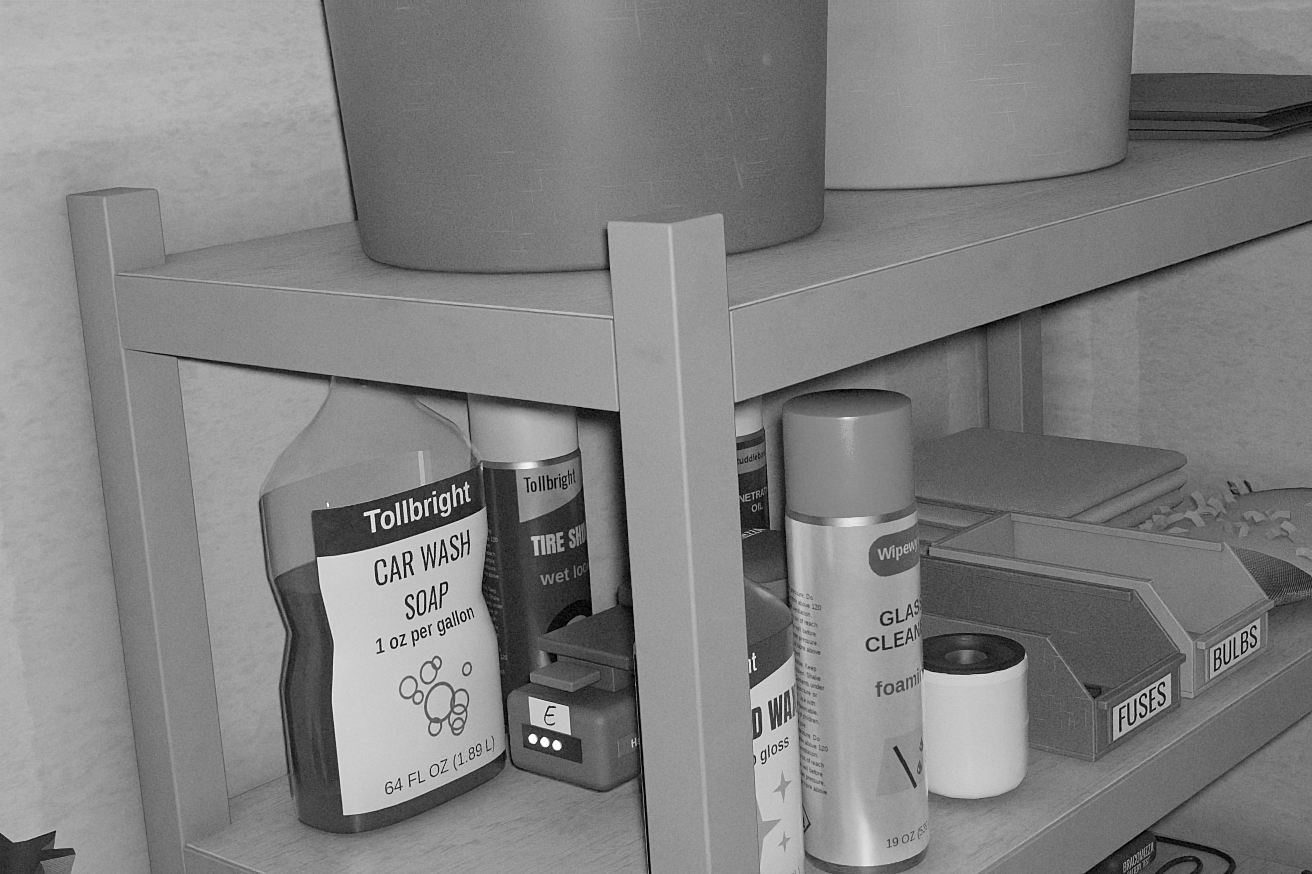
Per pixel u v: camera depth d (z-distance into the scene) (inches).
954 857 42.62
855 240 40.75
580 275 38.53
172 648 44.89
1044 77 47.76
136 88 44.63
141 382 43.60
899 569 40.74
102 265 42.97
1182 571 54.43
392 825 45.99
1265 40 64.77
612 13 37.58
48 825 44.84
